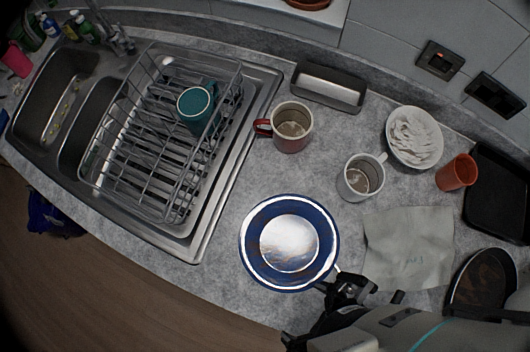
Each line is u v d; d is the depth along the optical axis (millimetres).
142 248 575
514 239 527
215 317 1369
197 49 555
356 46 553
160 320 1355
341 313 236
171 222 518
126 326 1335
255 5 535
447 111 587
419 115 600
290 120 635
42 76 730
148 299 1384
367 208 597
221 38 682
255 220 573
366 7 436
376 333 161
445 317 143
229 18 610
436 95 562
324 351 145
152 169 594
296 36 594
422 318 152
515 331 84
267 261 562
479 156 625
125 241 578
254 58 688
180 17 633
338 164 621
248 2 534
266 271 552
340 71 644
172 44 561
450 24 372
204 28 658
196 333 1344
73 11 568
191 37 710
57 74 806
